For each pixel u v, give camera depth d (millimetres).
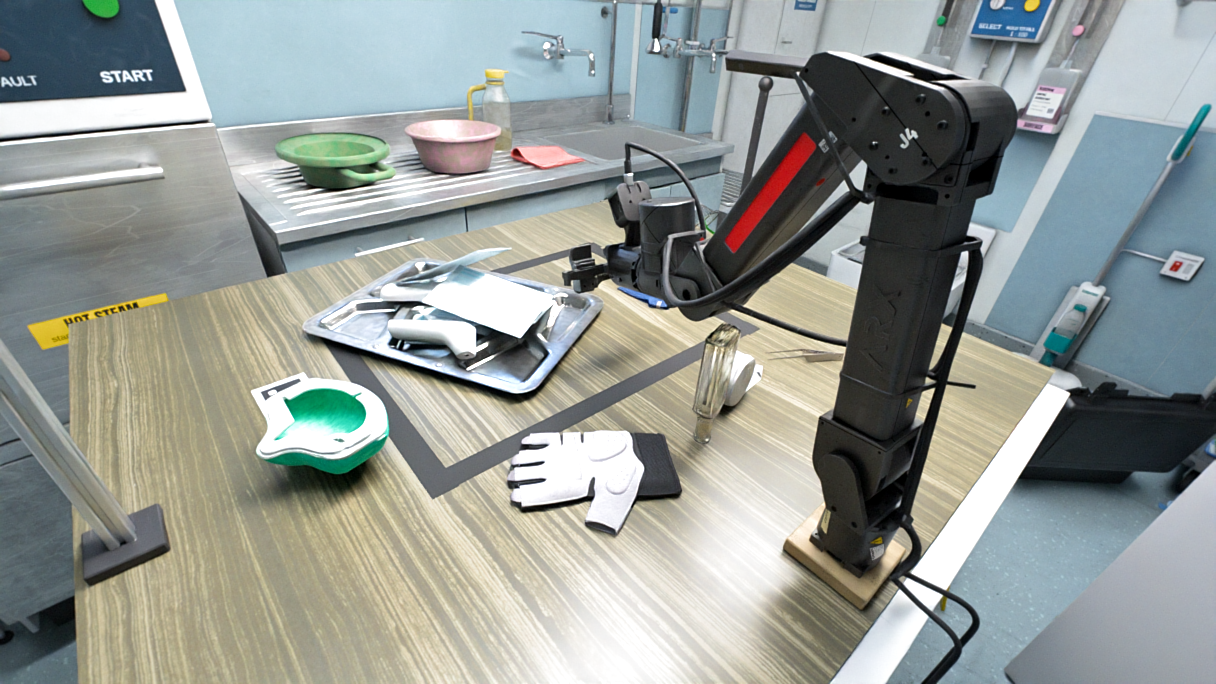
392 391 680
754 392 718
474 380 681
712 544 511
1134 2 1825
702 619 447
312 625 425
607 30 2060
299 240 1106
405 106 1684
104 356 710
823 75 343
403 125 1694
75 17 753
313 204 1226
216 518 505
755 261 475
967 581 1479
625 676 406
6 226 803
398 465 575
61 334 908
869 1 2440
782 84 2636
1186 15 1746
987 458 631
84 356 708
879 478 411
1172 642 926
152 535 472
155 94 852
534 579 470
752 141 1018
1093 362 2276
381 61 1578
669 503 550
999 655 1306
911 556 455
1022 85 2137
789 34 2491
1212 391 1948
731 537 519
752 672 413
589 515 522
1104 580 1027
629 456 582
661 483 554
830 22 2598
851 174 2782
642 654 420
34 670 1160
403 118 1684
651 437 611
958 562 510
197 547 478
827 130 369
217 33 1300
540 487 542
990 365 806
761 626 444
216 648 406
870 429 410
